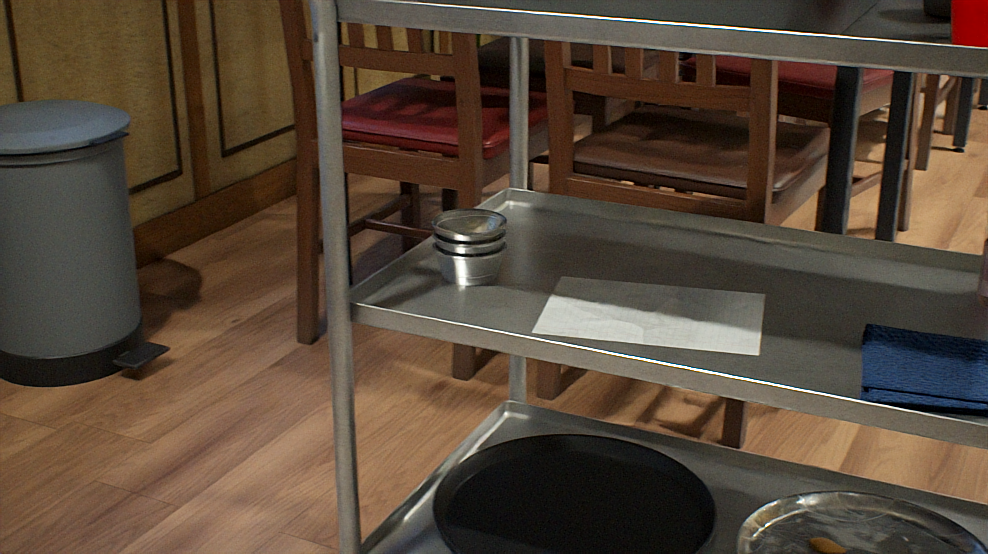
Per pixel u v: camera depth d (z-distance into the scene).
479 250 1.445
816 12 1.128
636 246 1.592
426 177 2.339
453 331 1.322
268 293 2.808
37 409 2.296
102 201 2.321
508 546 1.544
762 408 2.289
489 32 1.191
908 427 1.137
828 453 2.136
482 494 1.656
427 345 2.548
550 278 1.492
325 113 1.272
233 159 3.216
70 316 2.341
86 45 2.700
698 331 1.347
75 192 2.272
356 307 1.368
